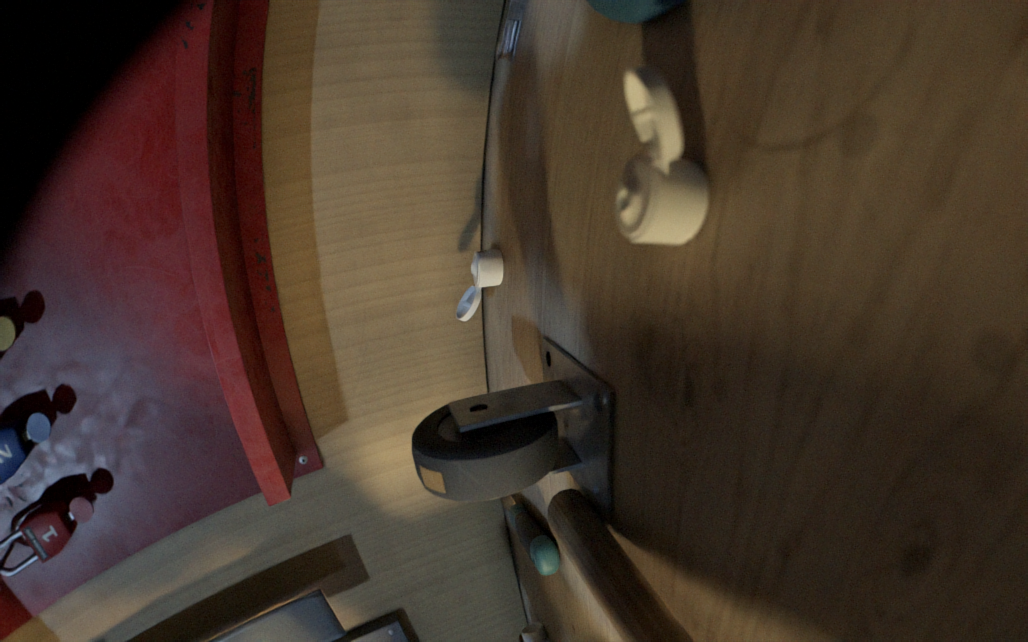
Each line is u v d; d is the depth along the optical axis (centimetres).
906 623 11.8
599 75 10.6
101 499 12.1
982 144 5.5
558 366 21.5
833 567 13.0
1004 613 9.6
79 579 12.0
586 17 9.2
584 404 20.6
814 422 11.4
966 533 9.6
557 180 15.6
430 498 39.0
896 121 6.2
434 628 49.2
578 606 35.3
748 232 10.1
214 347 12.9
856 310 9.1
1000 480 8.5
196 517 20.5
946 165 6.1
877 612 12.4
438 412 18.8
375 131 14.3
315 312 20.5
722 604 18.3
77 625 12.7
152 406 13.3
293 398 22.9
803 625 15.0
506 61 14.6
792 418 11.9
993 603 9.7
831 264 9.0
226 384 14.9
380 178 17.2
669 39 8.0
